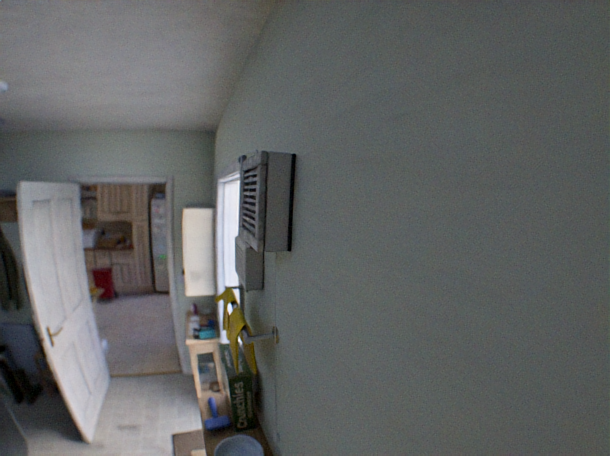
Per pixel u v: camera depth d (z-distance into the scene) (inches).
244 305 31.80
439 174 6.25
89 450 42.64
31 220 38.68
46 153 56.58
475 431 4.66
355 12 9.03
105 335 102.28
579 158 3.12
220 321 66.51
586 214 3.08
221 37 26.85
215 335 71.24
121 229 165.17
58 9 13.98
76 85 32.61
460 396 5.29
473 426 4.75
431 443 5.83
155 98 46.27
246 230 18.38
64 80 29.48
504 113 4.42
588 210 3.04
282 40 18.06
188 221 62.06
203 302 89.73
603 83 2.42
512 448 3.67
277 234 15.41
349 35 9.59
